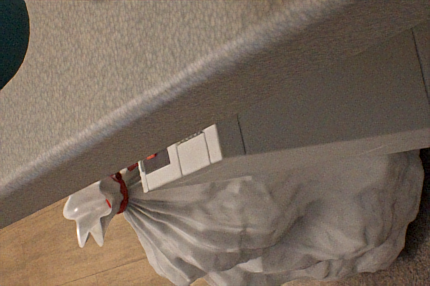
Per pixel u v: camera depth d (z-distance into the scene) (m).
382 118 1.315
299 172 1.596
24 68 0.352
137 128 0.306
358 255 1.655
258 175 1.572
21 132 0.360
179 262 1.683
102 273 2.719
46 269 3.026
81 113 0.319
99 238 1.609
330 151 1.363
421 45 1.359
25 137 0.358
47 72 0.336
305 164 1.457
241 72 0.260
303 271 1.713
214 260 1.615
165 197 1.599
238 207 1.581
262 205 1.580
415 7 0.231
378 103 1.316
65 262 2.907
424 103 1.344
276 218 1.581
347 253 1.645
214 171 1.315
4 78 0.085
